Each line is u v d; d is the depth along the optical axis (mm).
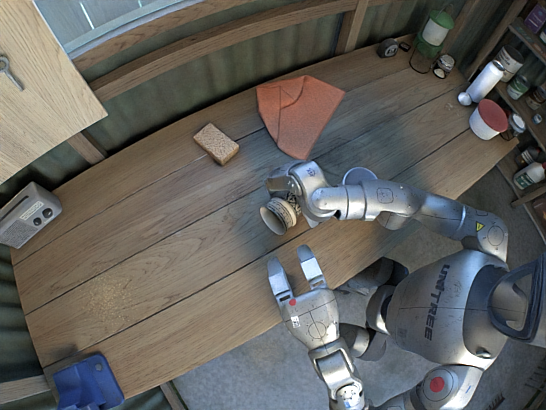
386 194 430
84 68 464
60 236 628
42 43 349
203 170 700
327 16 765
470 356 326
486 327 324
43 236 622
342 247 638
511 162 1637
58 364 508
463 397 309
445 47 1242
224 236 641
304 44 837
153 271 606
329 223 658
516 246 1528
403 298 547
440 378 338
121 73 546
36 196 547
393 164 721
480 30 1343
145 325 562
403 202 424
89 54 446
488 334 321
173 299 586
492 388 1195
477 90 778
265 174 700
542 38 1030
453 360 337
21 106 413
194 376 1255
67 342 531
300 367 1289
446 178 711
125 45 479
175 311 577
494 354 320
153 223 647
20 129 450
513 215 1611
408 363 1288
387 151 735
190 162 708
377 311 692
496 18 1284
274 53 798
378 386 1247
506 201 1649
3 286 583
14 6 262
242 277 609
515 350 1273
